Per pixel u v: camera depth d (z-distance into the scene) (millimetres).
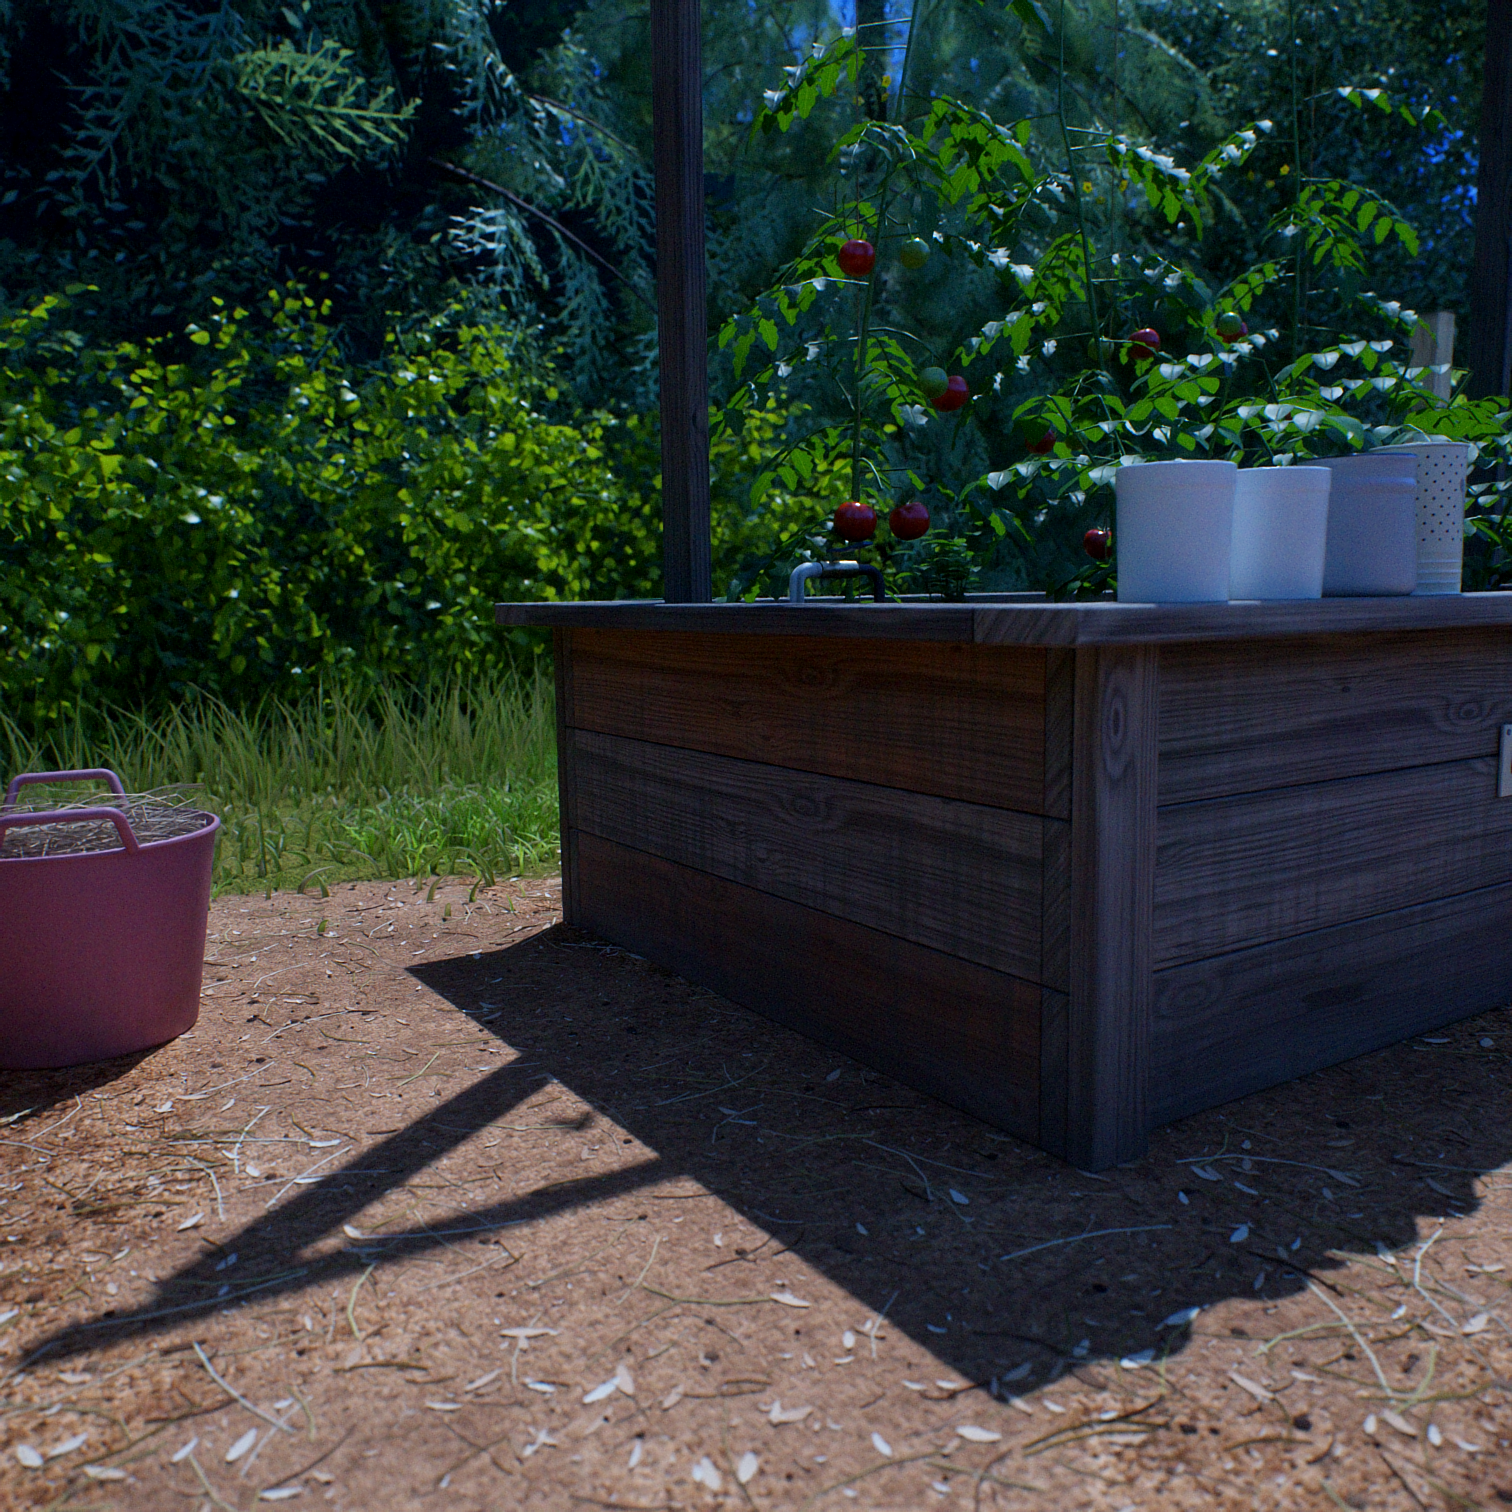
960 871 1487
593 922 2321
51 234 6935
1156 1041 1449
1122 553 1350
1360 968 1655
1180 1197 1300
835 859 1689
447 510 5144
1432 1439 930
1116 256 2424
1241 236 9402
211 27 5725
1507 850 1827
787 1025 1817
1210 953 1486
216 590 5086
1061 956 1363
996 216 2442
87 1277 1179
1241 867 1501
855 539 2111
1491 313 3218
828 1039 1736
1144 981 1367
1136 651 1310
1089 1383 1001
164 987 1774
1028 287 2222
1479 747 1763
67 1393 1007
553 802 3307
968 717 1454
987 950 1460
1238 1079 1538
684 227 1947
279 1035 1814
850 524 2092
